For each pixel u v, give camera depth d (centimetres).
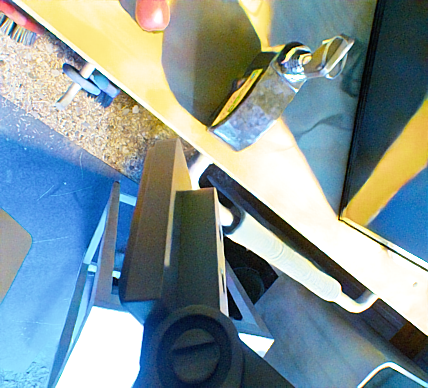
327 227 32.9
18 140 93.3
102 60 20.2
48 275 114.0
